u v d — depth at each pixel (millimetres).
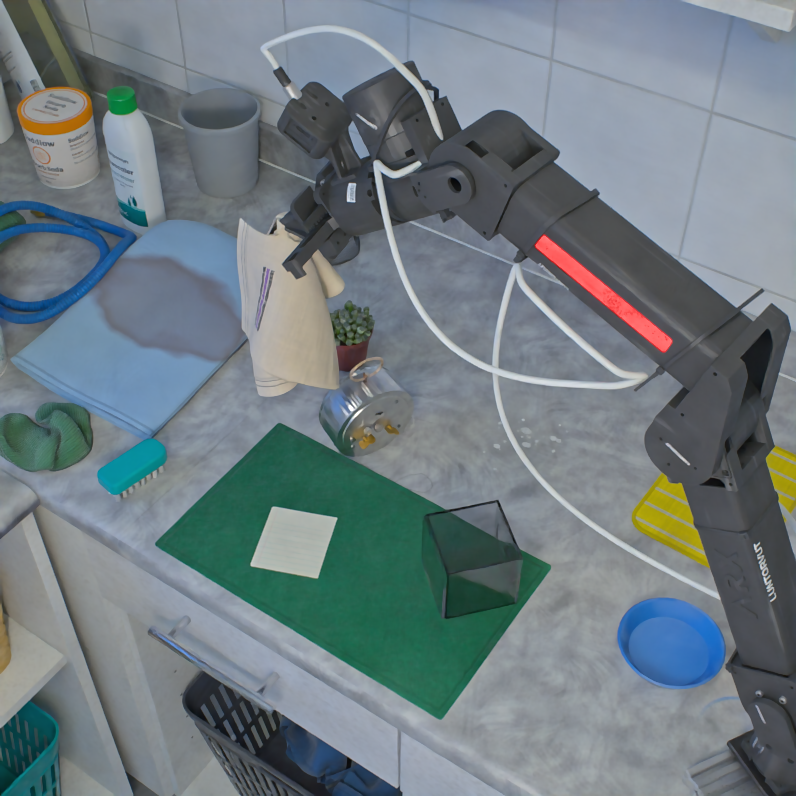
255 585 1182
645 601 1145
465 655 1123
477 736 1065
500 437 1329
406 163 877
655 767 1043
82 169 1659
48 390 1383
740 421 825
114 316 1428
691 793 1023
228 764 1709
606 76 1307
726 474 830
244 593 1175
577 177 1417
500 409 993
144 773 1823
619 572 1195
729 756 1028
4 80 1886
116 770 1746
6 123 1747
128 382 1372
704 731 1068
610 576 1192
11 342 1443
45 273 1538
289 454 1308
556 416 1352
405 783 1229
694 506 872
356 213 940
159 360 1392
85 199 1656
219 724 1748
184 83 1740
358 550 1212
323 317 1107
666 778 1036
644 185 1367
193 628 1314
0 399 1372
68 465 1291
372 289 1514
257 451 1311
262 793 1712
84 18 1785
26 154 1737
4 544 1390
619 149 1357
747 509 848
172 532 1230
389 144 874
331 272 1116
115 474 1247
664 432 825
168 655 1611
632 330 813
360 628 1145
